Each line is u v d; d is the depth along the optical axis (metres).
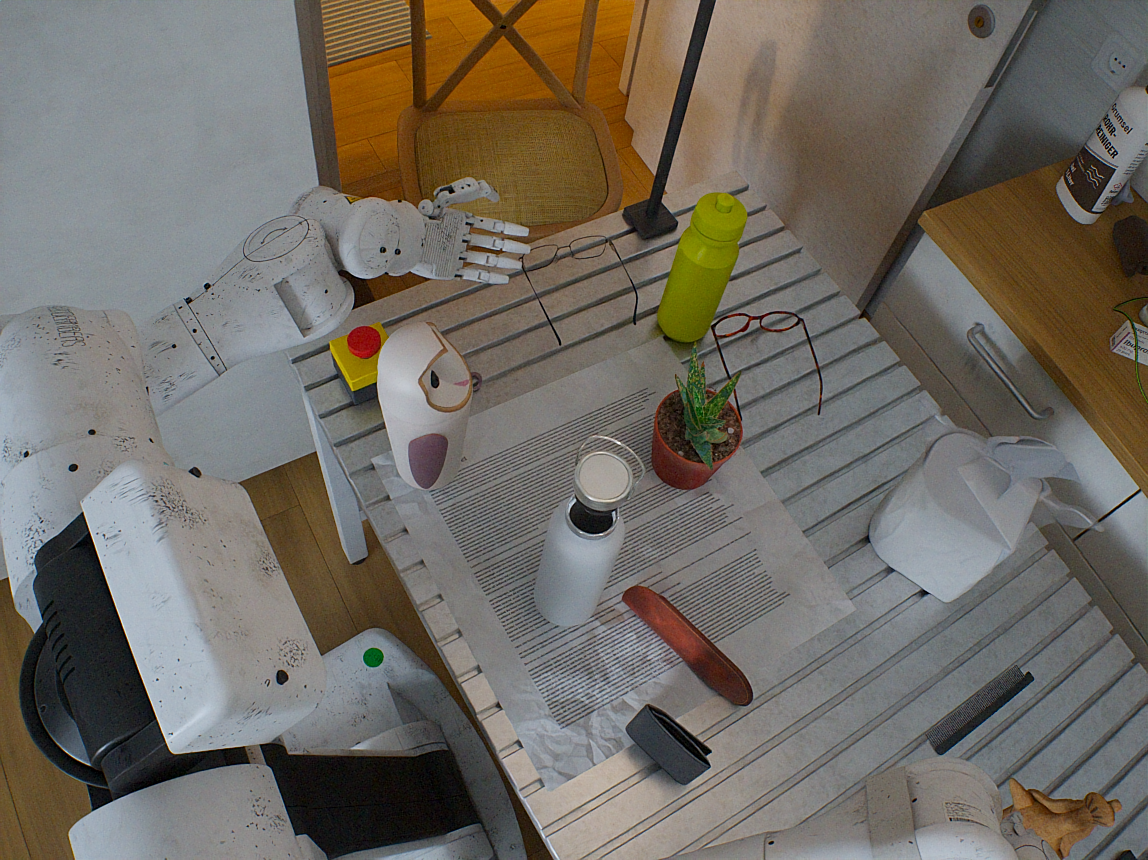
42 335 0.487
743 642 1.020
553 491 1.090
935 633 1.064
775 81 1.796
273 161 1.144
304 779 0.866
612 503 0.757
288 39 1.006
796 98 1.758
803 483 1.136
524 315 1.218
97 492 0.381
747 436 1.162
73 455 0.443
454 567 1.027
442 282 1.231
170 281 1.217
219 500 0.407
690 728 0.964
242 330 0.798
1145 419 1.148
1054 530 1.308
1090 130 1.440
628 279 1.271
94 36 0.872
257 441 1.645
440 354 0.875
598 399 1.164
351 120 2.380
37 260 1.063
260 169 1.143
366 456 1.085
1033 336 1.197
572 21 2.711
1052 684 1.045
